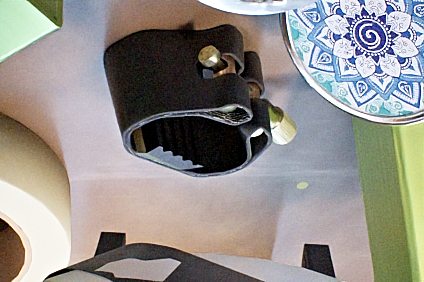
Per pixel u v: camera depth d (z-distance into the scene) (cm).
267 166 26.4
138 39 20.6
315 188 27.8
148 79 19.9
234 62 20.6
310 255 12.9
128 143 20.1
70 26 20.3
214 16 20.6
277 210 28.7
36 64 21.3
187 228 29.0
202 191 27.1
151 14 20.3
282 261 31.9
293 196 28.1
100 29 20.5
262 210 28.6
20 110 22.7
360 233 30.8
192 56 20.3
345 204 28.9
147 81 19.8
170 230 28.9
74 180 25.7
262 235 30.0
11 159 22.0
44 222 23.2
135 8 20.1
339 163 26.7
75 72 21.7
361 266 33.0
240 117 20.0
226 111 19.9
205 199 27.6
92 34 20.6
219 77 19.8
